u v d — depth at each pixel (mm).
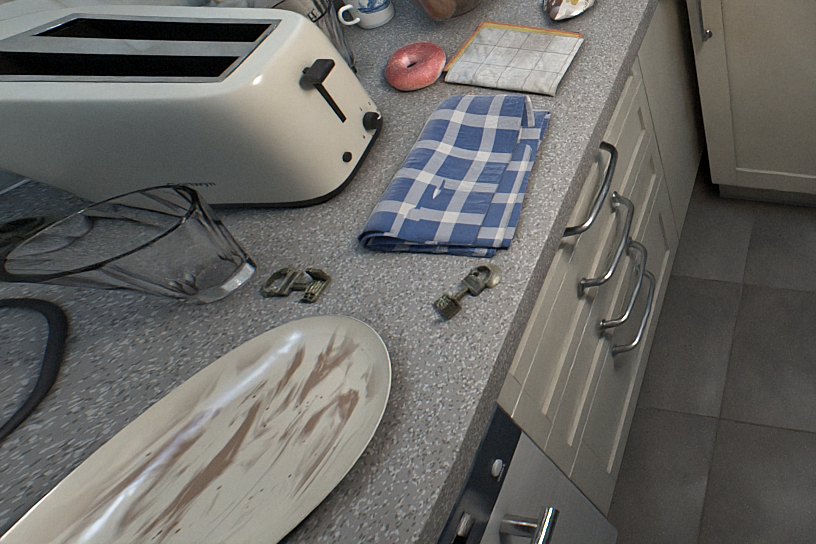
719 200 1852
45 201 811
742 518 1299
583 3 1013
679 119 1490
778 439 1403
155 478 592
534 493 811
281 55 696
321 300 690
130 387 650
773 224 1789
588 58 949
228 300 698
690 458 1383
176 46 704
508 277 702
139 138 682
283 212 774
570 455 974
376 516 551
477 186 776
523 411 803
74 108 656
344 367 631
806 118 1479
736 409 1452
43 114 661
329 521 554
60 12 747
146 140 684
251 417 609
